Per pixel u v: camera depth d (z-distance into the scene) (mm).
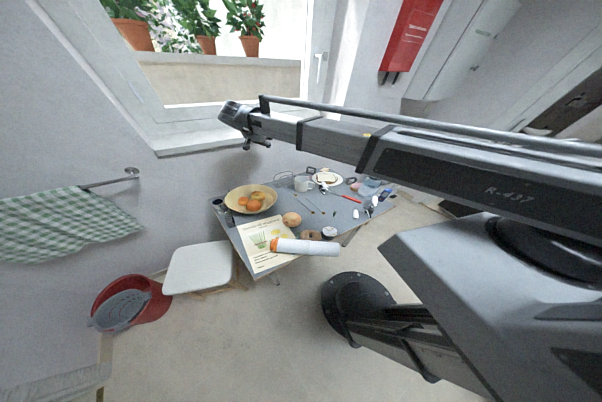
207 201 887
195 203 856
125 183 617
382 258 1354
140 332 936
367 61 743
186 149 620
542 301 203
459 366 305
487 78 1087
